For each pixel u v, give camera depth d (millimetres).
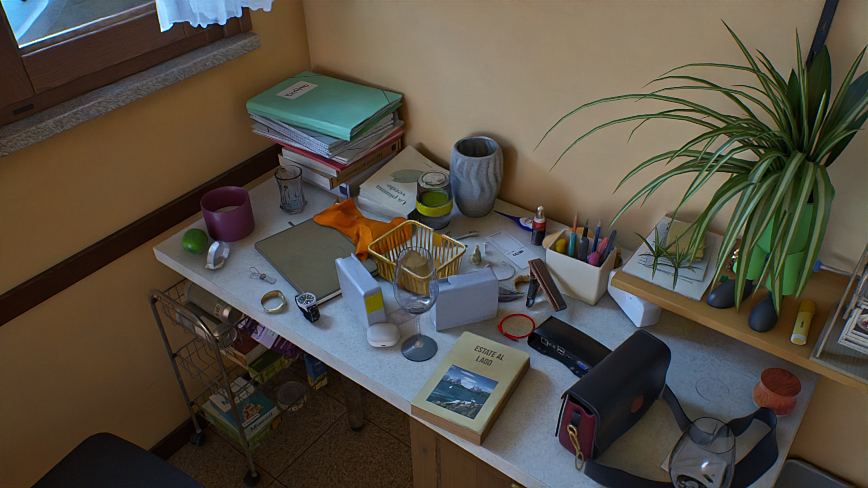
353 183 1732
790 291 1168
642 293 1274
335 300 1453
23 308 1498
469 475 1304
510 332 1370
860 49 1102
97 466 1493
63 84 1408
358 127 1636
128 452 1520
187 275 1565
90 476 1474
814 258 1050
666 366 1157
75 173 1498
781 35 1163
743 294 1231
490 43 1532
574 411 1079
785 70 1186
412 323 1395
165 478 1467
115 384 1797
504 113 1607
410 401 1240
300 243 1583
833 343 1148
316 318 1389
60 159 1460
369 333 1343
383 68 1774
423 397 1206
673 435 1173
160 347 1874
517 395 1246
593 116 1465
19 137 1327
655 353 1136
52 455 1719
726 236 1069
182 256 1579
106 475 1476
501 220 1664
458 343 1306
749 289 1236
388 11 1667
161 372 1911
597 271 1368
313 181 1729
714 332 1360
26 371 1577
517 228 1638
